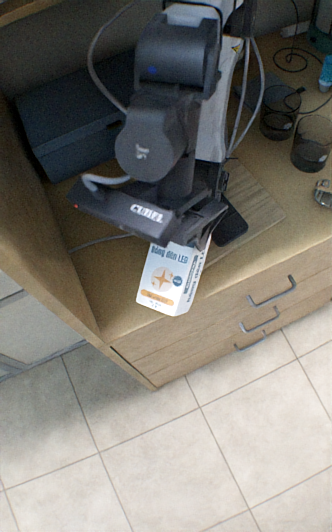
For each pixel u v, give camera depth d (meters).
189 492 1.346
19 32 0.740
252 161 0.850
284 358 1.495
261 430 1.405
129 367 0.977
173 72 0.385
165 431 1.436
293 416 1.412
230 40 0.562
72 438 1.453
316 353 1.489
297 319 1.546
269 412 1.426
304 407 1.419
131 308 0.752
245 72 0.638
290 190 0.815
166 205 0.461
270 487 1.325
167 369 1.220
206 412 1.449
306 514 1.275
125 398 1.495
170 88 0.403
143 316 0.744
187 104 0.383
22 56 0.791
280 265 0.778
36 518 1.347
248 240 0.777
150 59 0.381
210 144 0.640
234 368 1.500
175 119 0.384
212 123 0.626
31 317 1.149
